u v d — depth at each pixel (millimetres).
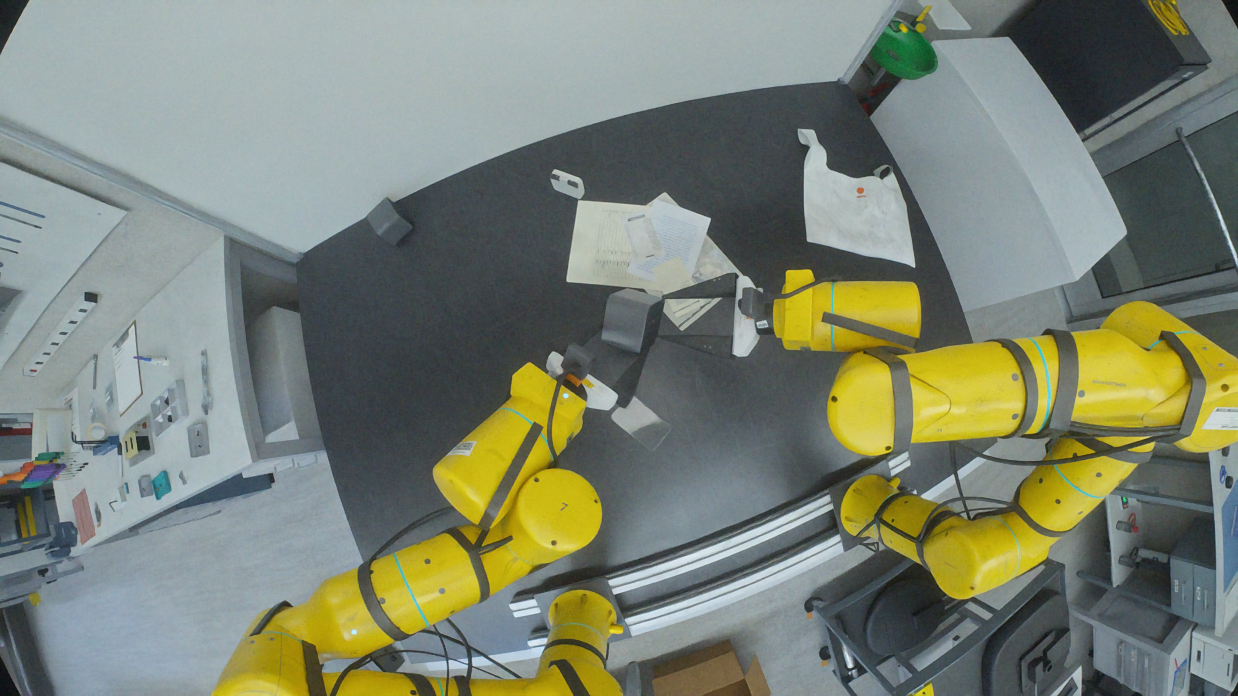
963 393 288
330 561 1561
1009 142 795
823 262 902
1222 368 128
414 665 1500
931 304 889
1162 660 734
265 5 306
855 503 757
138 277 696
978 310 1678
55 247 415
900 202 894
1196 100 577
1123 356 191
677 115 949
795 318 462
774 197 921
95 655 1379
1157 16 462
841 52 833
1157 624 875
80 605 1436
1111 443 250
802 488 844
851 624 1311
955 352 310
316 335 893
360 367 883
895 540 595
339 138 629
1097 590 1444
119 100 268
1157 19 461
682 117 948
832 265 901
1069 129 812
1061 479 313
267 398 1037
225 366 767
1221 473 658
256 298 1190
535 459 435
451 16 488
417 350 886
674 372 876
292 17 347
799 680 1480
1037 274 886
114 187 452
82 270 527
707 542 823
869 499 722
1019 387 253
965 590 387
